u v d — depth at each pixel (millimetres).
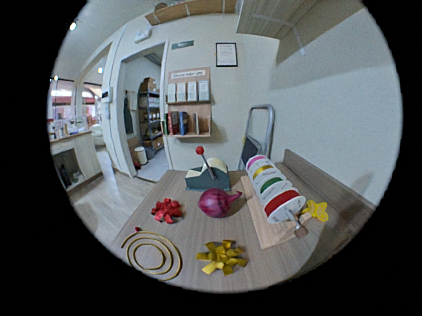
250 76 898
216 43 985
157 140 2466
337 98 146
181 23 948
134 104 1868
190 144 1070
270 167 217
